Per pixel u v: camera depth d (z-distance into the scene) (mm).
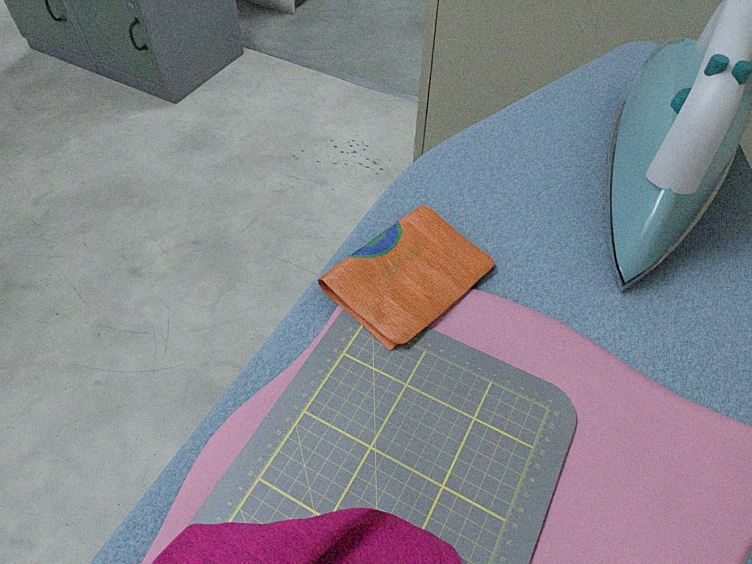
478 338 405
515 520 324
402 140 1910
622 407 373
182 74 1982
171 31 1862
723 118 378
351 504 328
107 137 1890
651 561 315
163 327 1419
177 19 1865
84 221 1644
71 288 1490
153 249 1582
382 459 345
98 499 1154
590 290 435
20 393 1298
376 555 303
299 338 403
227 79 2120
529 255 457
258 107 2013
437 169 521
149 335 1403
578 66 783
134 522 323
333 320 412
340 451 347
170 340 1395
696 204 444
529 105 588
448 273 431
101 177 1765
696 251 463
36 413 1269
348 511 305
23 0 2010
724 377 390
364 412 364
